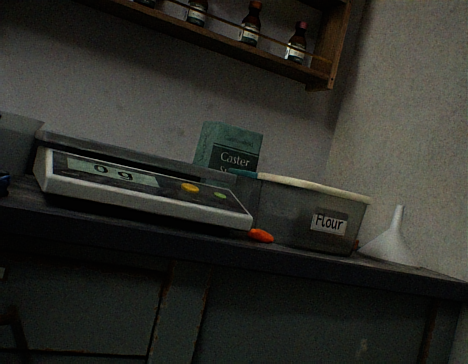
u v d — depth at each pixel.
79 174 0.602
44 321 0.570
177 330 0.641
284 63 1.101
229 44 1.043
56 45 0.989
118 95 1.050
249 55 1.089
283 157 1.234
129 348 0.616
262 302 0.705
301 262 0.682
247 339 0.701
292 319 0.730
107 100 1.041
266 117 1.203
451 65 0.997
